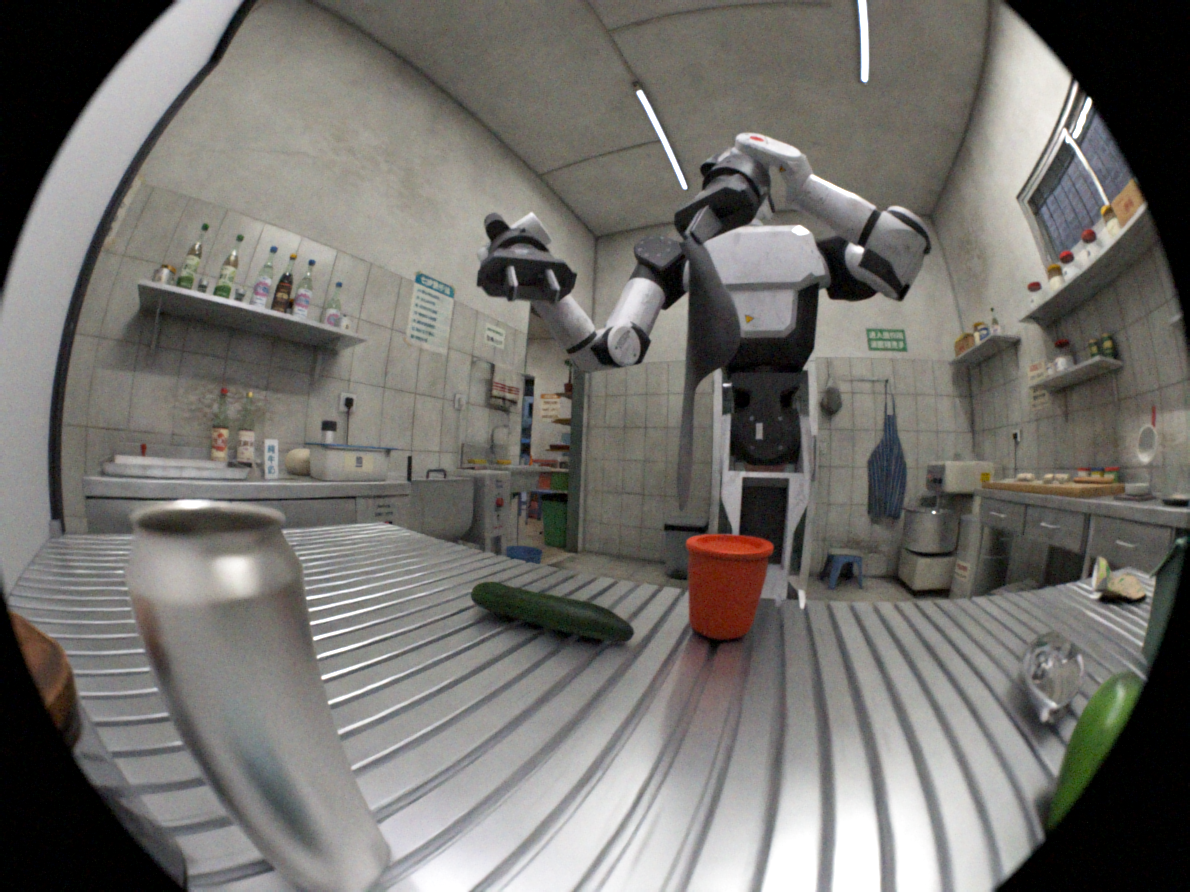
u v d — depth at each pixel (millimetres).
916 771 105
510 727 212
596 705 255
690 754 178
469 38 1190
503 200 2310
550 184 2784
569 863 93
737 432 659
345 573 461
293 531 626
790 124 1721
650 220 3289
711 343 384
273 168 888
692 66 1416
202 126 475
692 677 278
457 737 185
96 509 248
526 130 2101
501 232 500
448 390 2022
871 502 2396
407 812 109
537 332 7012
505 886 74
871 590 2048
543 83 1642
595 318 3611
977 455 1633
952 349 2066
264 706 54
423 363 1848
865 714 180
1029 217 747
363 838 64
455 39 1177
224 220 774
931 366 2174
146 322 576
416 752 161
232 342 934
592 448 3541
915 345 2245
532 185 2601
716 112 1788
